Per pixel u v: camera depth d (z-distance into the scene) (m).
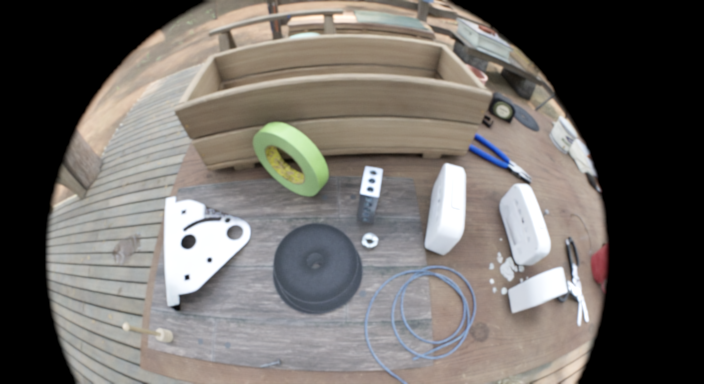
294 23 1.550
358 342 0.345
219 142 0.386
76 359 1.024
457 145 0.414
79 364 0.999
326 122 0.372
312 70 0.445
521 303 0.312
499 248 0.387
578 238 0.384
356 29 1.612
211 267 0.373
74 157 1.216
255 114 0.343
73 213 1.502
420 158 0.461
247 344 0.349
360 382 0.326
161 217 1.365
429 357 0.327
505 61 1.455
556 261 0.369
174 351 0.345
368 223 0.410
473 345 0.333
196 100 0.300
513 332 0.332
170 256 0.365
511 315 0.343
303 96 0.321
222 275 0.389
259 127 0.371
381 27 1.538
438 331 0.345
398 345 0.340
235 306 0.370
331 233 0.399
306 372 0.334
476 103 0.314
